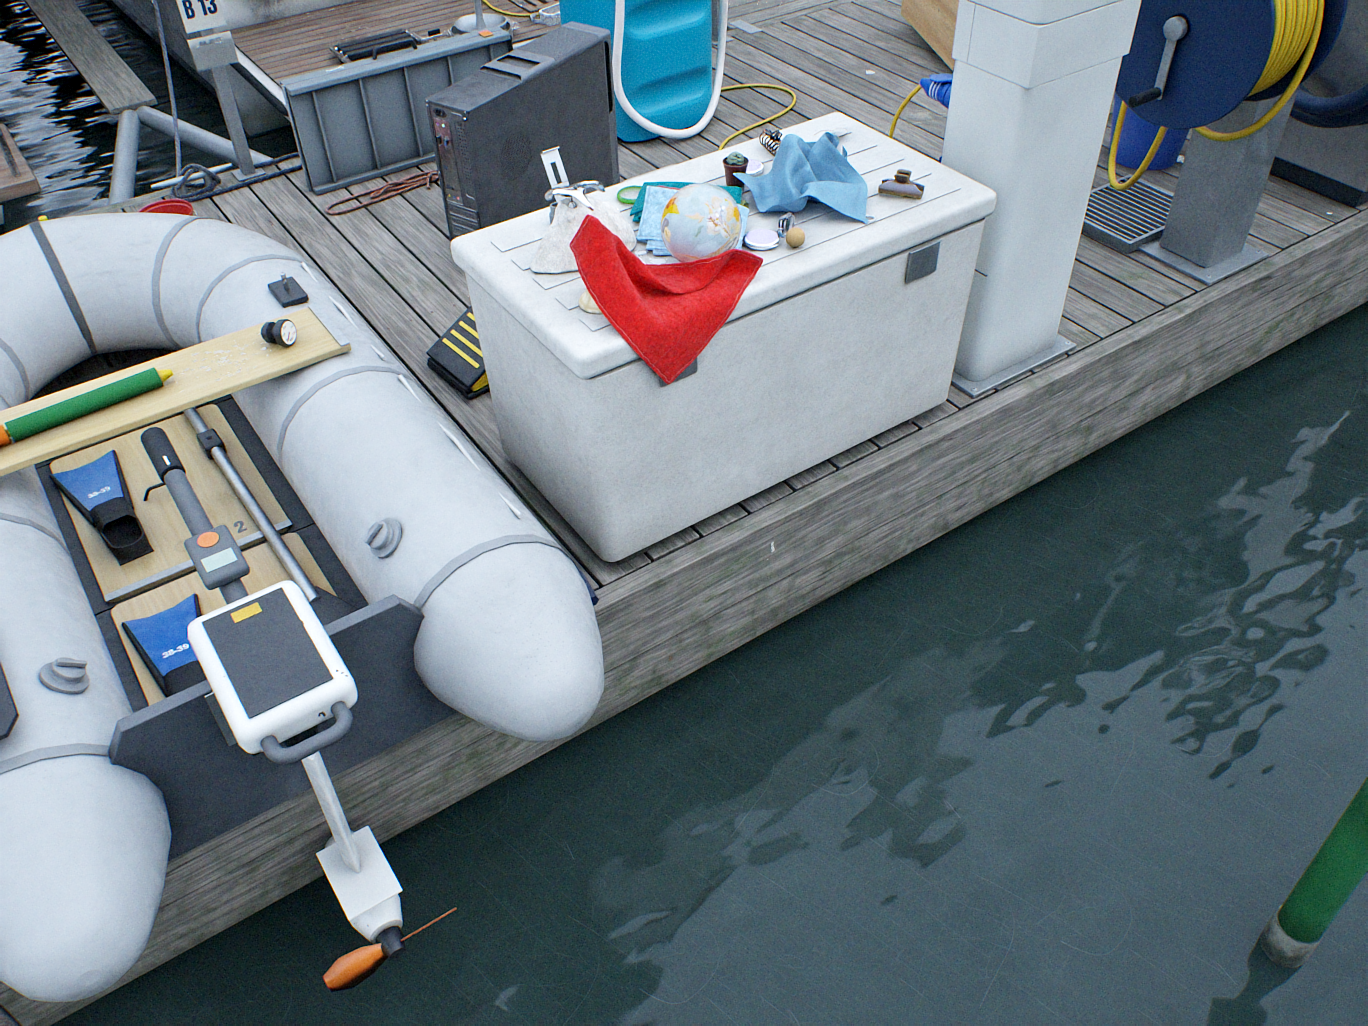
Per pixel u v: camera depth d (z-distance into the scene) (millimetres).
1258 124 2734
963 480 2792
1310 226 3283
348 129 3561
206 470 2578
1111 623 2782
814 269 2132
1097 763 2486
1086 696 2621
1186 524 3032
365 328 2525
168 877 1986
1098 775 2463
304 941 2233
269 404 2334
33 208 4569
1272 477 3161
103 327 2744
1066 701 2612
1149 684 2641
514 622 1832
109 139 5032
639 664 2448
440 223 3445
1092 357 2837
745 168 2320
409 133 3683
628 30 3555
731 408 2230
